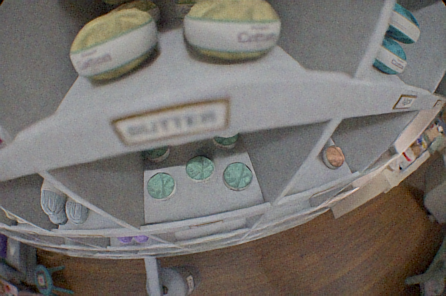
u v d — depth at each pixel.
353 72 0.108
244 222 0.672
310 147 0.197
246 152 0.490
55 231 0.291
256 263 1.153
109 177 0.254
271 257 1.176
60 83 0.139
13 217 0.220
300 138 0.217
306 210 0.664
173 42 0.218
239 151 0.491
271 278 1.074
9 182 0.178
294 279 1.052
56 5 0.090
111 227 0.352
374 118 0.331
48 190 0.260
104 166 0.243
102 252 0.800
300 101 0.118
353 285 0.927
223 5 0.116
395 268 0.898
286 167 0.271
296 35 0.166
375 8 0.060
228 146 0.462
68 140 0.093
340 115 0.143
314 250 1.181
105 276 0.994
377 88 0.119
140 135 0.108
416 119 0.349
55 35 0.110
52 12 0.089
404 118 0.238
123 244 0.591
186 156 0.480
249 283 1.058
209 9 0.118
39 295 0.560
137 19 0.124
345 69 0.116
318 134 0.178
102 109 0.085
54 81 0.127
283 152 0.273
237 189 0.391
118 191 0.276
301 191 0.419
